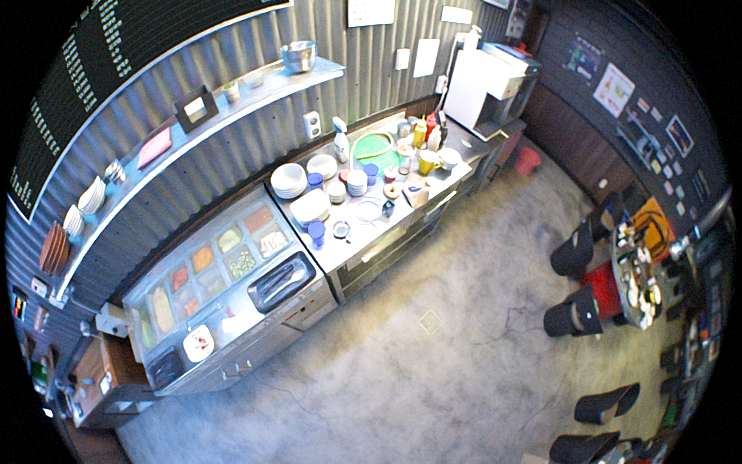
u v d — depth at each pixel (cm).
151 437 87.5
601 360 138.0
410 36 90.7
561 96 196.1
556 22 123.1
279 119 90.1
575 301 123.9
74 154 23.4
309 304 113.3
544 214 218.7
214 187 89.5
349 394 139.9
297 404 133.7
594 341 149.4
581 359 142.7
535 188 236.5
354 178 105.2
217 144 77.0
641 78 68.0
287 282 87.7
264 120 85.4
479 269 186.3
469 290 177.6
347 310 168.3
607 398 85.1
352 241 99.3
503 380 142.6
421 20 83.9
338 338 158.4
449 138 142.9
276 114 86.4
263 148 95.3
